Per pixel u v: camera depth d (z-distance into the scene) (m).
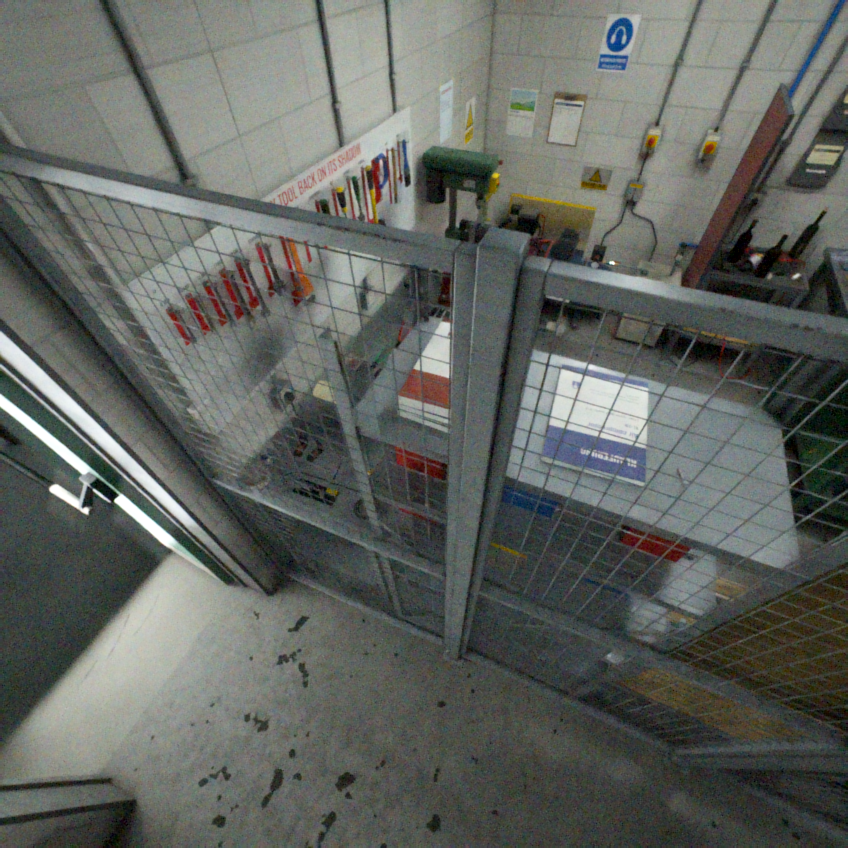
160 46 1.066
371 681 2.099
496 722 1.993
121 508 2.090
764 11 2.459
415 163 2.470
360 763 1.898
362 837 1.753
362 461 1.074
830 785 1.875
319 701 2.045
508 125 3.304
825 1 2.368
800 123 2.708
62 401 1.151
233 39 1.232
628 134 3.060
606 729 1.978
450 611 1.586
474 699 2.051
